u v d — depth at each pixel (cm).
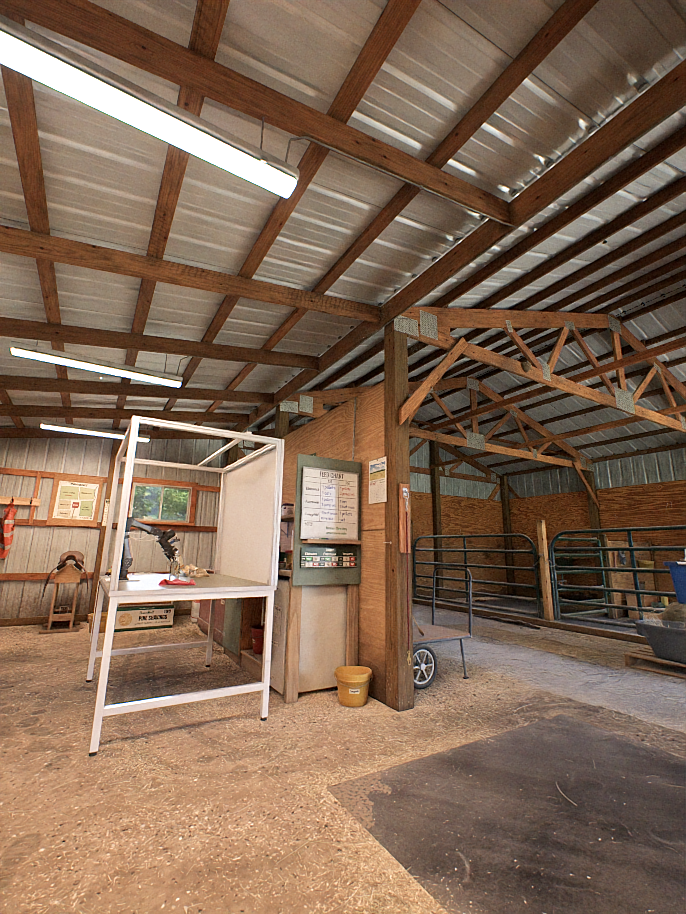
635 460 857.5
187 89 166.7
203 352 387.0
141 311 325.3
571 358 669.1
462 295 390.4
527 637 535.9
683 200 307.8
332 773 202.9
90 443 641.1
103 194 217.3
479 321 404.5
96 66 130.1
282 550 481.2
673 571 415.7
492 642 503.0
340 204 242.2
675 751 231.5
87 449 637.3
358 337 384.7
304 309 349.7
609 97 194.2
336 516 335.2
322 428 432.8
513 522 1079.1
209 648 383.3
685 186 273.9
